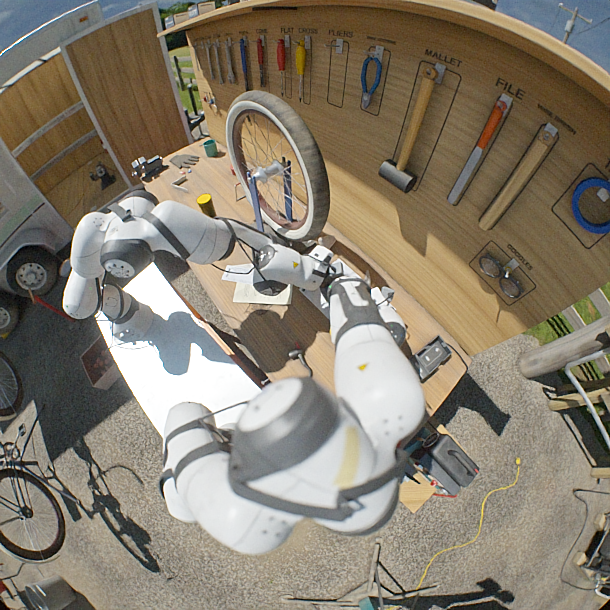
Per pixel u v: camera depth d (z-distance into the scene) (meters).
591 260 0.257
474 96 0.285
